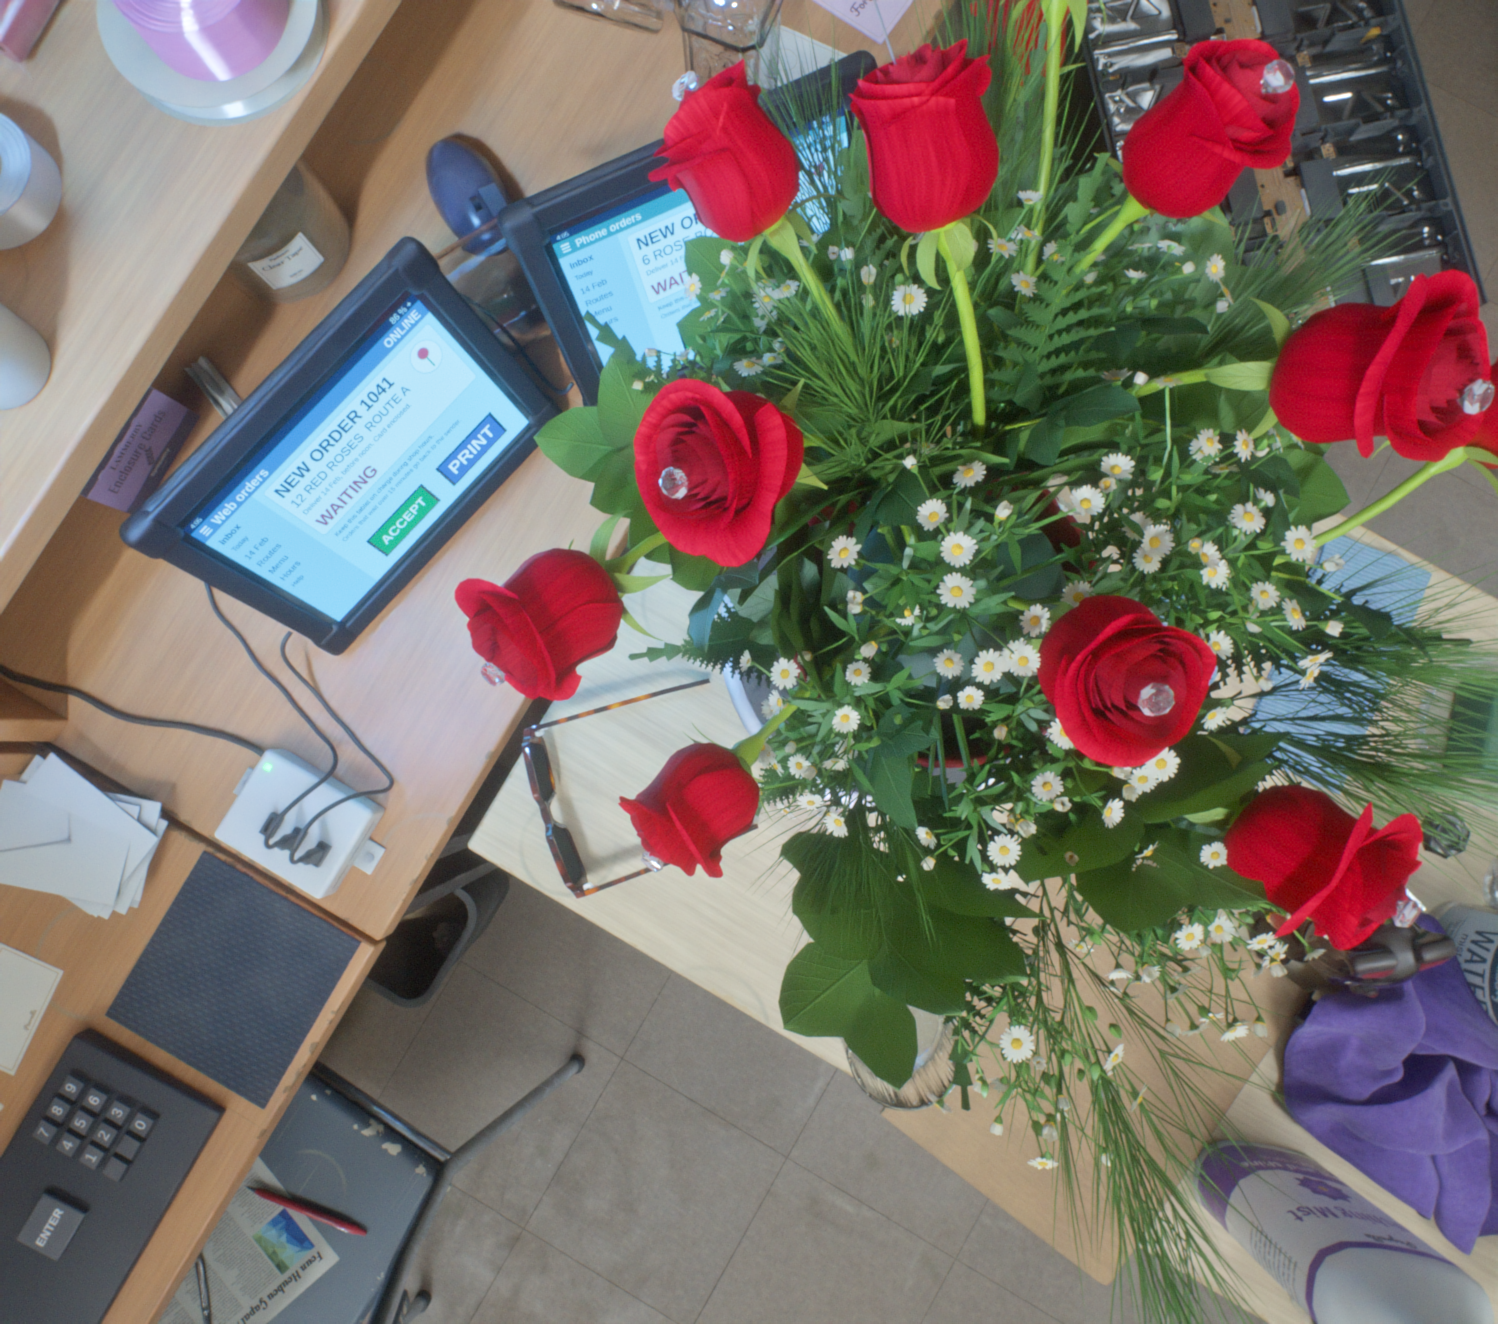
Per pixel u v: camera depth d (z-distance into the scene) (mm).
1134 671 296
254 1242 1000
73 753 742
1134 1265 1422
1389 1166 672
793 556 408
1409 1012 646
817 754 493
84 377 572
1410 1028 644
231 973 723
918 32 790
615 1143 1443
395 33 794
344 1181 1005
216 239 585
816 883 410
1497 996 633
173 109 586
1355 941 362
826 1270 1425
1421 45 1590
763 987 722
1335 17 1452
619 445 490
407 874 732
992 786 392
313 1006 721
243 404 587
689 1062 1453
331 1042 1460
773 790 519
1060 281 370
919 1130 708
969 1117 709
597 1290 1425
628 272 657
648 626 748
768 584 438
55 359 573
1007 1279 1422
